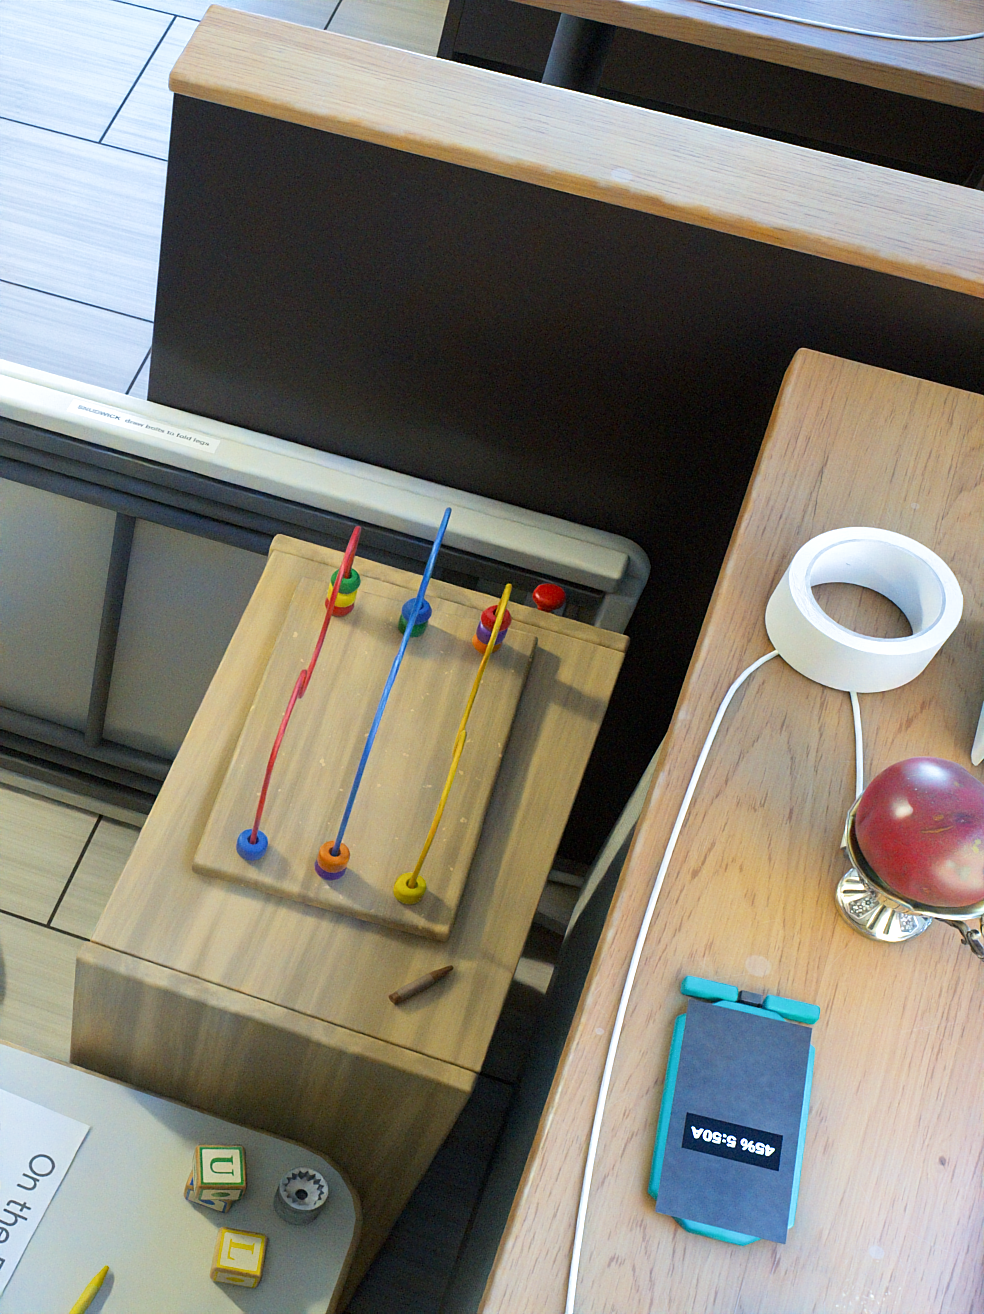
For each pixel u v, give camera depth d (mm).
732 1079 1171
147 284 2724
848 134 2727
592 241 1507
